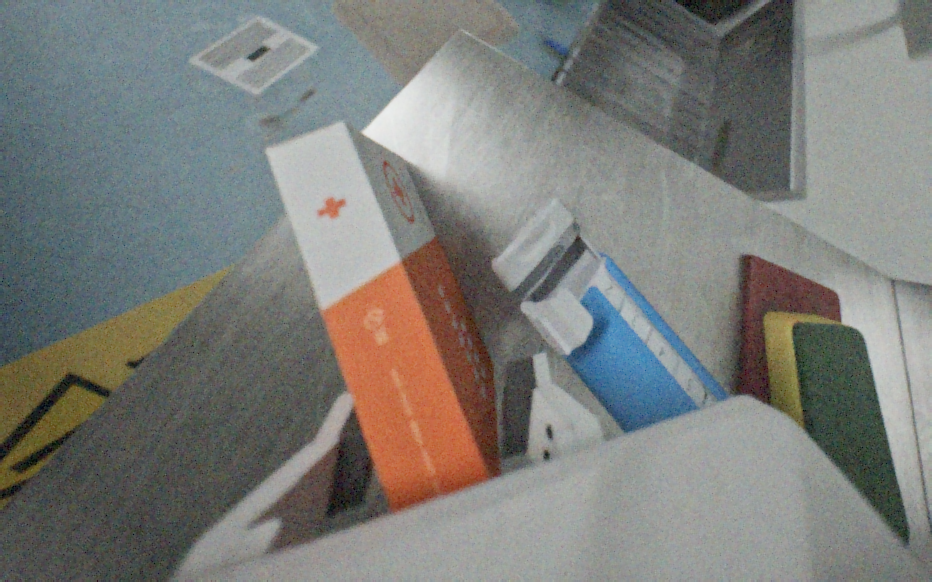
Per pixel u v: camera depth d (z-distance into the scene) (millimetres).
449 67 208
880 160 367
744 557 57
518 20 1266
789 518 63
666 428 80
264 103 832
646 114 881
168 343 119
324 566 51
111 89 731
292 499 68
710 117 715
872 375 192
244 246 709
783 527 61
